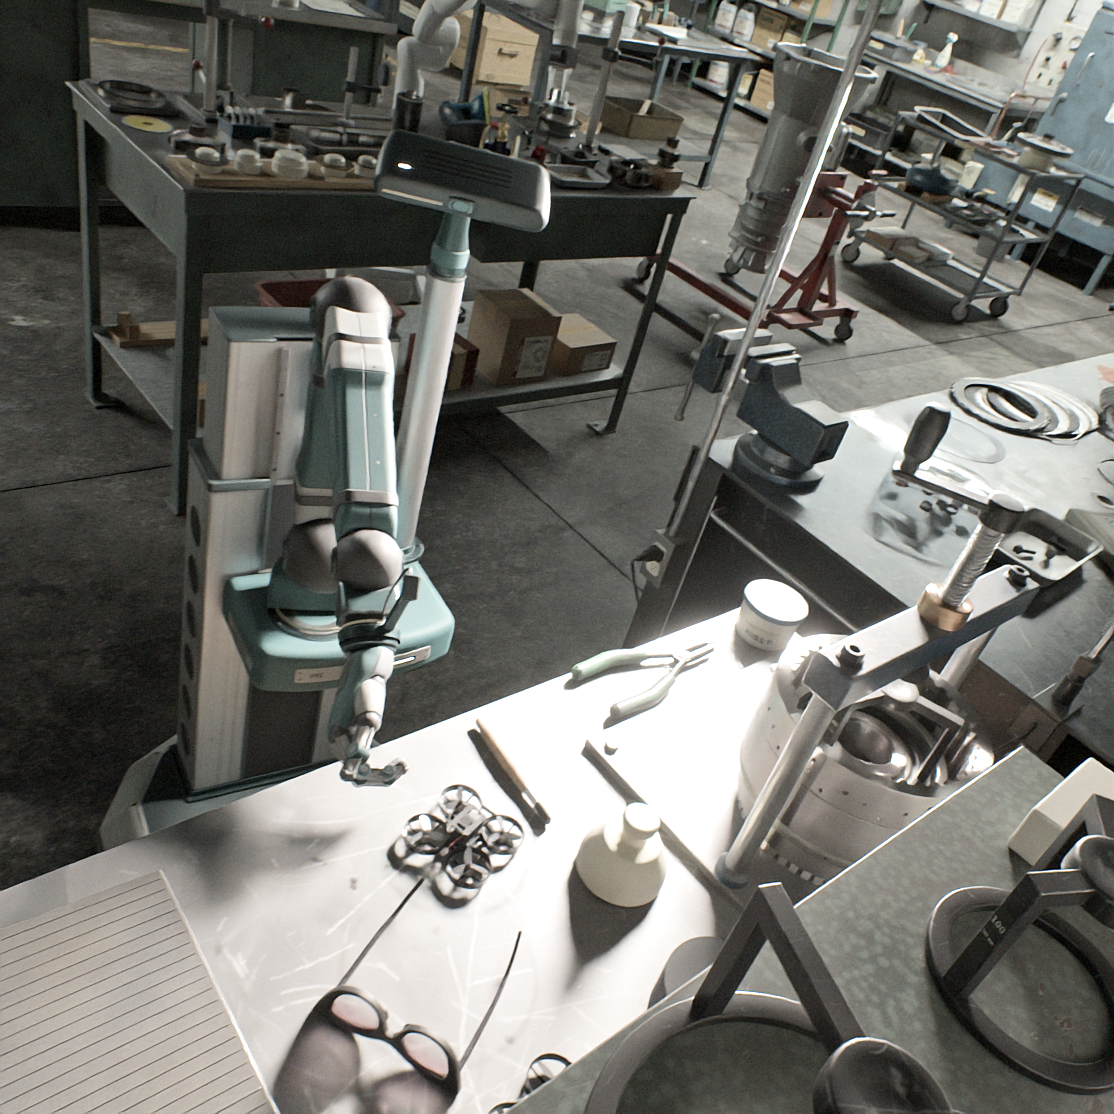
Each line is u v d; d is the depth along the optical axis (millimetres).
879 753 1135
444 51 3546
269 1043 835
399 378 3093
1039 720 1494
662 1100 441
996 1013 523
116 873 920
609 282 5132
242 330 1316
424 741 1139
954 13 8542
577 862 1048
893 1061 376
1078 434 2447
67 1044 793
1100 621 1745
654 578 1994
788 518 1771
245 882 945
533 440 3630
